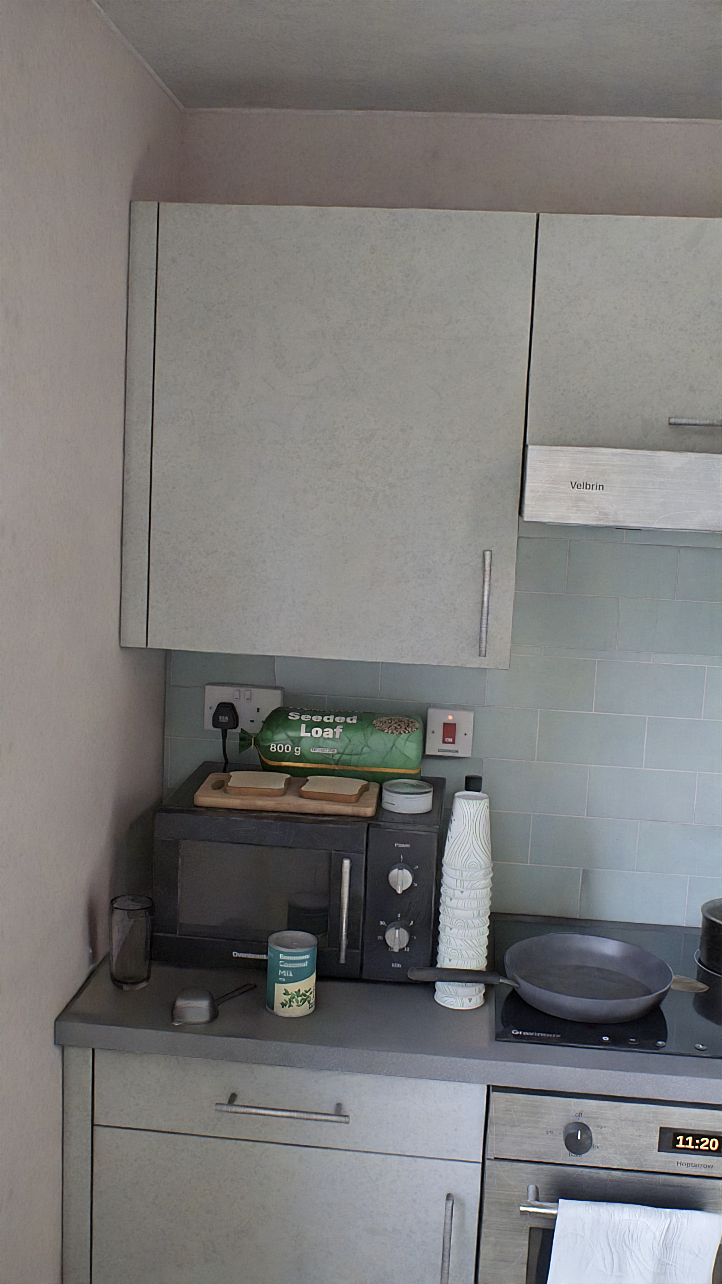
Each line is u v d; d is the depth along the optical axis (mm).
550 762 2343
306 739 2204
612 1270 1736
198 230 1976
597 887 2364
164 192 2189
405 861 1985
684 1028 1903
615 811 2343
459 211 1933
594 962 2122
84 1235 1930
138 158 2020
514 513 1983
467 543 1996
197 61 1991
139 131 2016
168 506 2037
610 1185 1790
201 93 2168
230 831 2007
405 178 2246
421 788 2105
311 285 1970
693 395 1933
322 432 1997
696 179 2196
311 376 1988
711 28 1732
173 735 2410
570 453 1825
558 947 2134
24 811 1678
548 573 2300
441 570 2006
